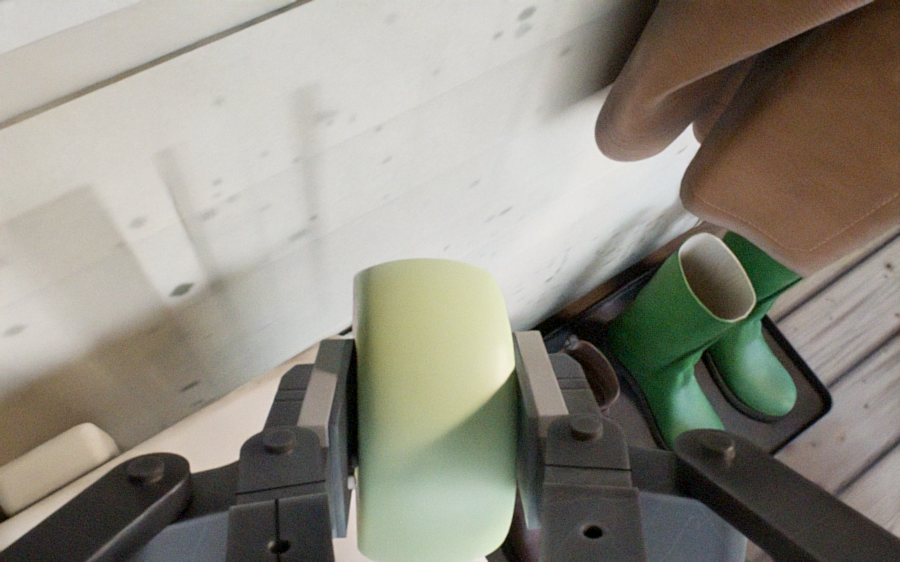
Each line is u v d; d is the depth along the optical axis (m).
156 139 0.327
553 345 1.350
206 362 0.585
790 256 0.475
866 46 0.354
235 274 0.470
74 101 0.287
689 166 0.490
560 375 0.150
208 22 0.298
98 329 0.430
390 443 0.137
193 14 0.290
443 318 0.145
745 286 1.050
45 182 0.310
